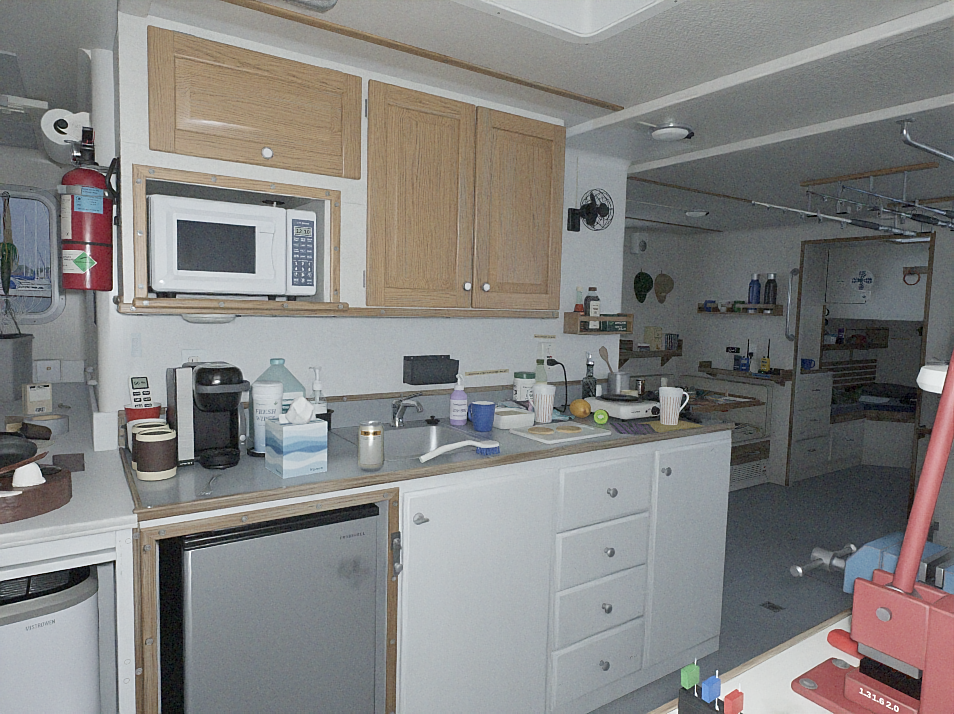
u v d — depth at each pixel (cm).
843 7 130.0
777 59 156.4
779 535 365.7
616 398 240.6
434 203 185.7
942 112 195.5
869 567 83.5
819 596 288.5
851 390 603.6
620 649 204.9
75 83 189.8
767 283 467.5
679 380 538.7
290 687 141.7
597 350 274.0
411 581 157.1
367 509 149.0
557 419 232.0
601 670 200.4
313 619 143.5
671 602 218.3
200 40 146.6
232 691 134.3
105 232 150.4
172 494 133.3
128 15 139.8
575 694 194.5
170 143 144.8
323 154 165.4
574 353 266.3
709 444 224.0
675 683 218.5
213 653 131.4
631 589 205.6
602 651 200.0
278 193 161.1
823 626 86.5
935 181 296.2
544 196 209.5
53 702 118.0
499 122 196.4
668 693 212.8
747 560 327.9
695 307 533.5
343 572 146.8
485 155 194.4
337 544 145.4
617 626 205.3
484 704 173.9
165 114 143.8
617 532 199.4
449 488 161.9
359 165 171.3
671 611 218.7
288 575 139.3
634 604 207.1
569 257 260.2
